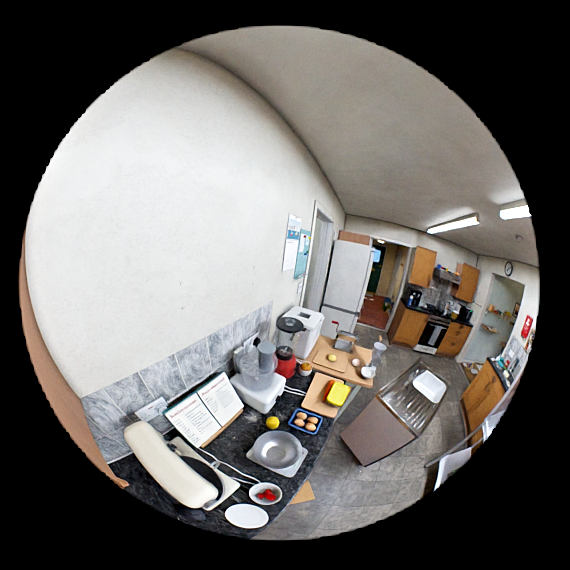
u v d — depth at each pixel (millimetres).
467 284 1741
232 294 667
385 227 2776
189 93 171
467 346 1535
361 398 1526
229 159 440
